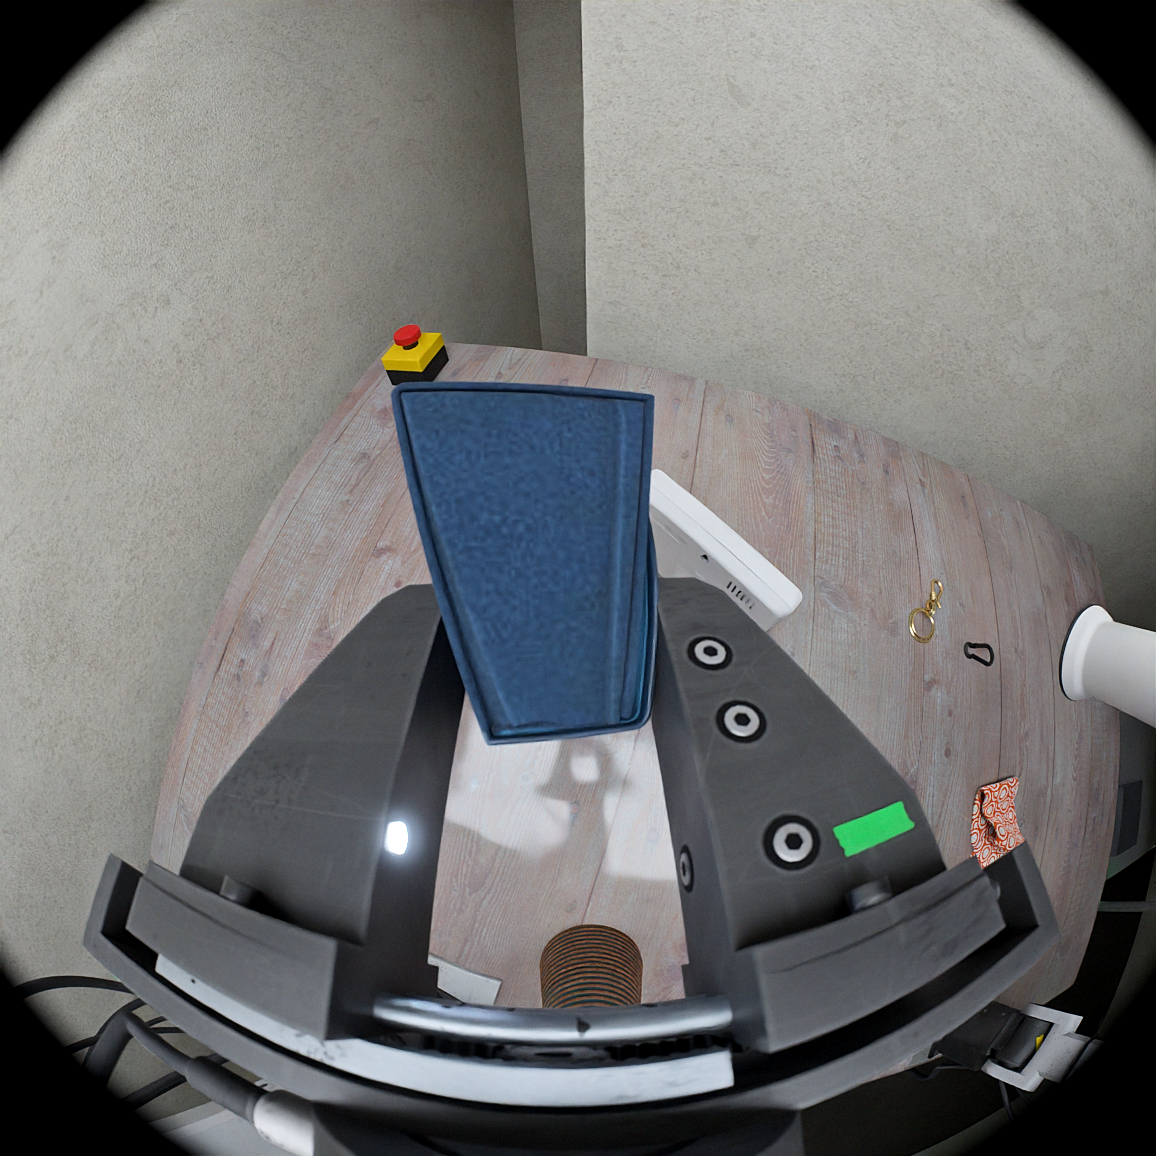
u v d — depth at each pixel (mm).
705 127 286
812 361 534
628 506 85
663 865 299
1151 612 459
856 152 242
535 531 80
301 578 426
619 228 445
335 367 596
